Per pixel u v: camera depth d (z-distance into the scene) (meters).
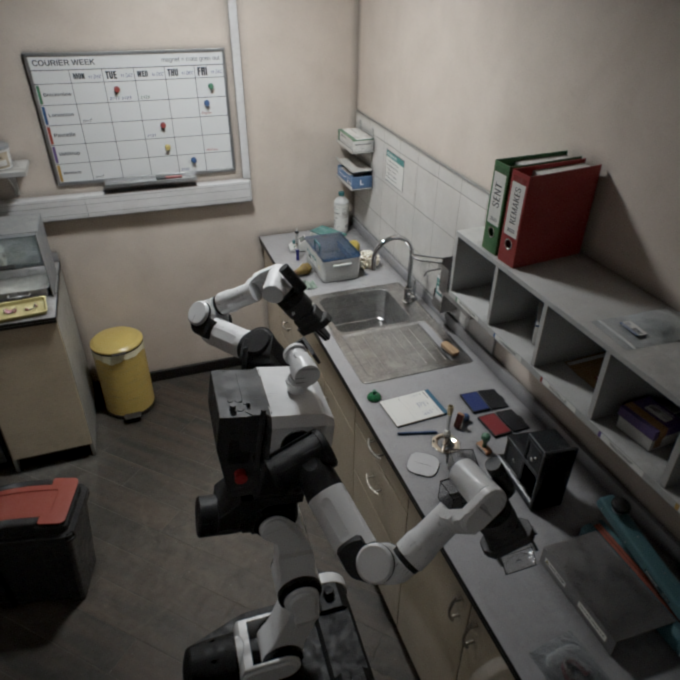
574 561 1.632
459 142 2.422
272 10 3.002
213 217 3.441
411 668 2.352
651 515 1.772
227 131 3.212
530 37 1.921
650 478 1.381
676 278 1.553
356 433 2.436
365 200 3.486
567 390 1.644
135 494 3.078
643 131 1.572
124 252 3.380
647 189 1.591
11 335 2.788
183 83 3.026
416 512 1.945
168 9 2.857
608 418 1.548
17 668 2.363
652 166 1.564
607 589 1.563
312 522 2.928
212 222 3.454
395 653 2.400
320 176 3.525
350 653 2.203
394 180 3.052
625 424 1.493
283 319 3.438
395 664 2.364
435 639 1.989
